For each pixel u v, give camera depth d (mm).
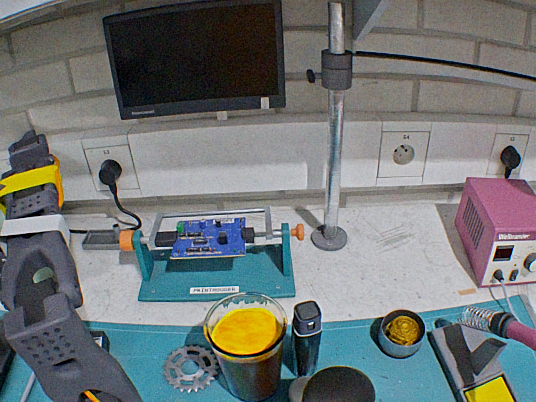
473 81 548
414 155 584
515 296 473
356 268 568
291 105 586
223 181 618
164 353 458
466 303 484
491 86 550
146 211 711
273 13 457
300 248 615
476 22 485
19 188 315
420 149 577
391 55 433
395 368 415
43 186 338
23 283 239
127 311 522
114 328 492
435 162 590
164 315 515
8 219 270
